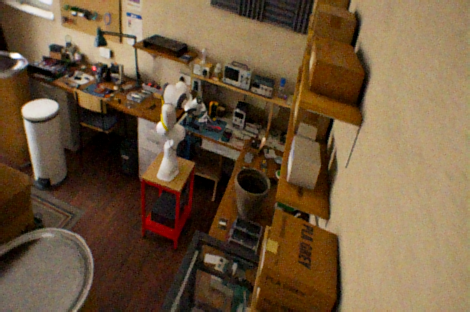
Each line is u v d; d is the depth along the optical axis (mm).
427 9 570
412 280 424
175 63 3411
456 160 379
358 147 883
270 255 789
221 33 3130
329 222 1046
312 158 1122
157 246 2812
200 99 2640
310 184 1140
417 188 471
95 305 1549
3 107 2887
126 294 2400
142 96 3289
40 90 3303
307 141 1216
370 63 948
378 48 887
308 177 1130
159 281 2547
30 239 1526
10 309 1262
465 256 327
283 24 2894
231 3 2943
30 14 3685
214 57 3254
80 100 3109
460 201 354
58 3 3513
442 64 468
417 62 571
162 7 3193
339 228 899
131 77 3645
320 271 781
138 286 2474
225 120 3287
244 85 3015
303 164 1112
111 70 3435
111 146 3831
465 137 371
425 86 516
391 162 607
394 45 738
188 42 3269
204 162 3587
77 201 3031
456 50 435
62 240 1566
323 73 953
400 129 595
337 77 947
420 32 583
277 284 773
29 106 2834
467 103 382
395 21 766
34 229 1731
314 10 1774
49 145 2915
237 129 3185
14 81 2891
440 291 355
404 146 558
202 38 3208
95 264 2543
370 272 591
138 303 2365
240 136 3085
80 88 3207
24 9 3648
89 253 1538
